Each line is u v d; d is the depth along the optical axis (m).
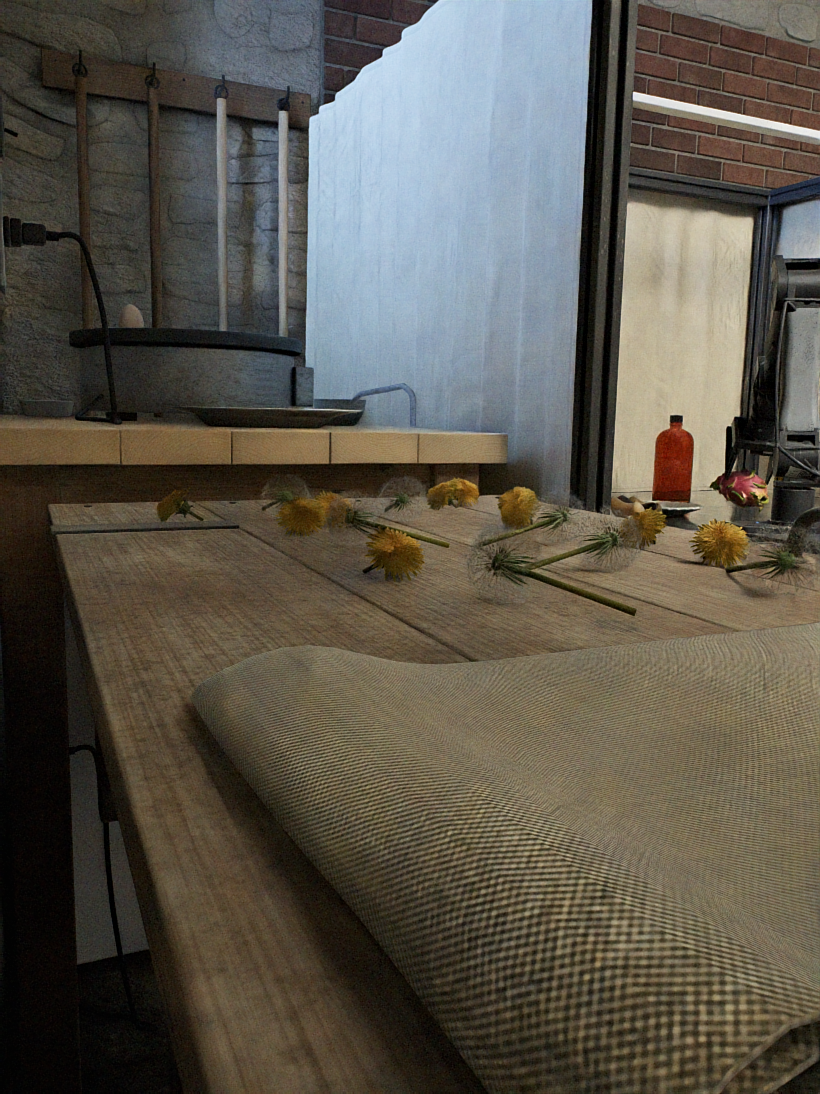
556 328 1.102
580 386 1.106
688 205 2.412
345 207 1.763
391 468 1.132
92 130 2.380
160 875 0.194
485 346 1.248
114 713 0.295
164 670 0.344
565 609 0.469
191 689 0.322
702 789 0.230
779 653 0.363
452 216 1.355
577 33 1.040
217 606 0.457
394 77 1.535
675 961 0.122
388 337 1.608
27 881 1.008
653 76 3.039
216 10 2.456
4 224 1.005
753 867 0.187
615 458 2.429
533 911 0.139
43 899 1.018
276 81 2.548
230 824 0.218
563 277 1.084
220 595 0.484
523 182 1.179
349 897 0.173
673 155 3.110
